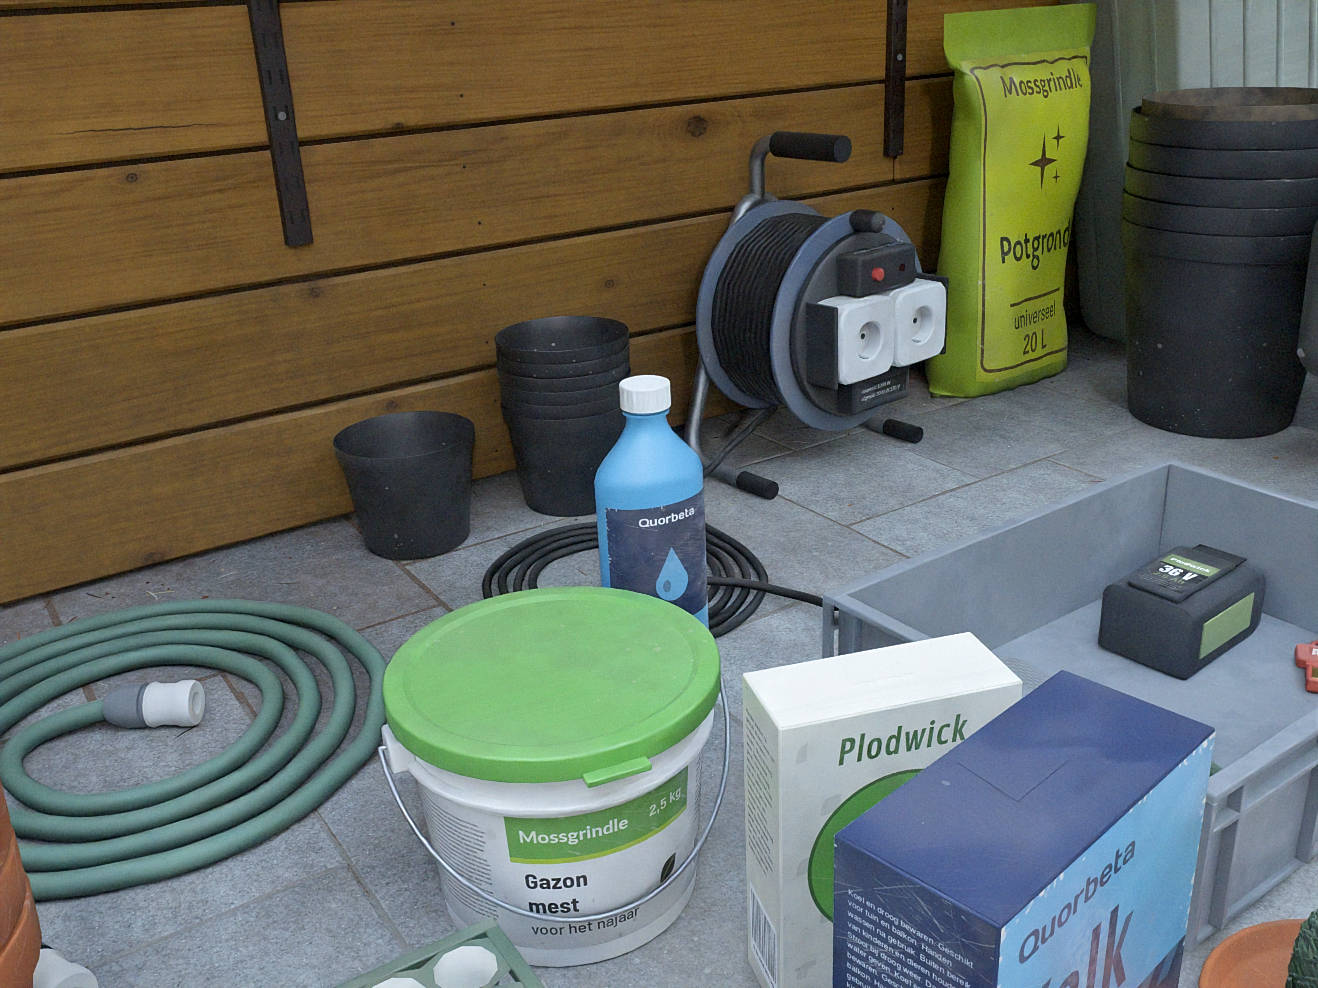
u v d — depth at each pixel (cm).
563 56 130.8
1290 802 72.0
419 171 125.8
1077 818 45.7
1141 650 95.5
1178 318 140.4
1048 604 101.8
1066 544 100.8
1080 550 102.3
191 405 120.0
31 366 111.2
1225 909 69.0
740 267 133.2
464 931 60.7
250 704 99.4
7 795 89.3
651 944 72.8
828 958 65.3
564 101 132.3
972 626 96.5
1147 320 144.1
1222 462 137.7
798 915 63.6
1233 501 102.3
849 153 129.0
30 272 109.0
